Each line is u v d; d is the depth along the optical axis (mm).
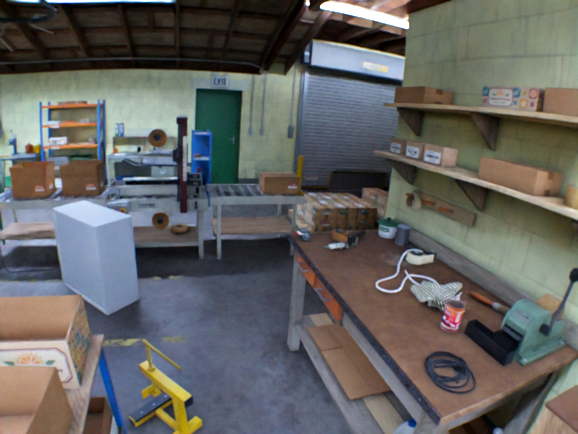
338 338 2100
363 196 5510
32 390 747
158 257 3605
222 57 5875
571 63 1078
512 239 1456
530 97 1100
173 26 4954
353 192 7656
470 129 1690
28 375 732
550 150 1232
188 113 6433
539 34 1195
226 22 5007
